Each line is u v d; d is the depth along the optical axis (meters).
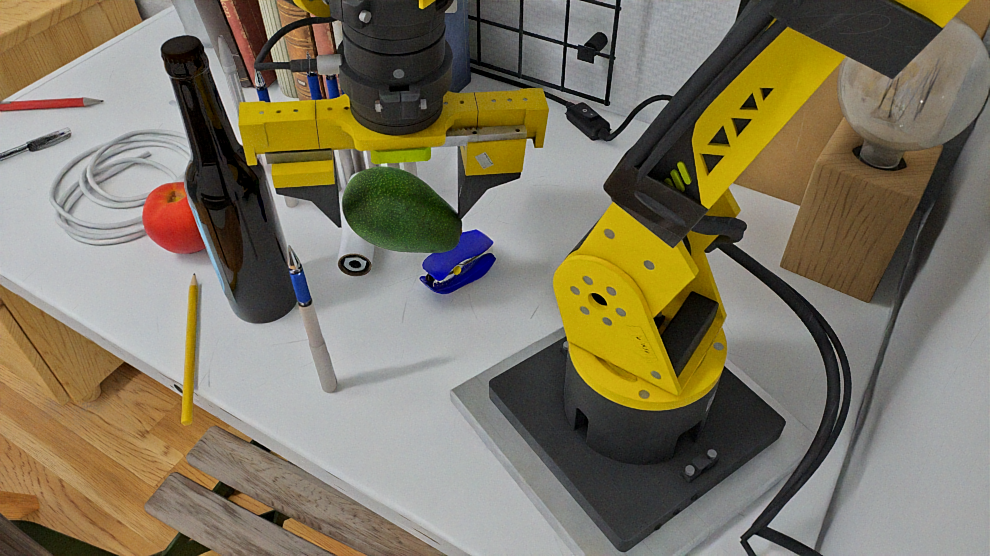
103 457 1.284
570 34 0.777
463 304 0.613
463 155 0.500
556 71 0.816
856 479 0.454
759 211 0.685
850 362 0.568
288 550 0.725
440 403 0.548
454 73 0.798
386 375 0.565
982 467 0.222
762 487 0.484
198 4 0.770
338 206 0.512
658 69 0.750
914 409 0.366
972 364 0.288
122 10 1.104
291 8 0.720
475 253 0.607
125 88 0.839
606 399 0.444
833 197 0.566
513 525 0.483
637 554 0.455
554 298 0.616
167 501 0.753
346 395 0.554
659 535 0.463
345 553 1.166
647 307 0.399
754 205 0.690
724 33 0.690
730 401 0.511
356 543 0.730
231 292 0.575
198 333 0.595
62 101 0.808
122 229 0.680
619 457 0.478
